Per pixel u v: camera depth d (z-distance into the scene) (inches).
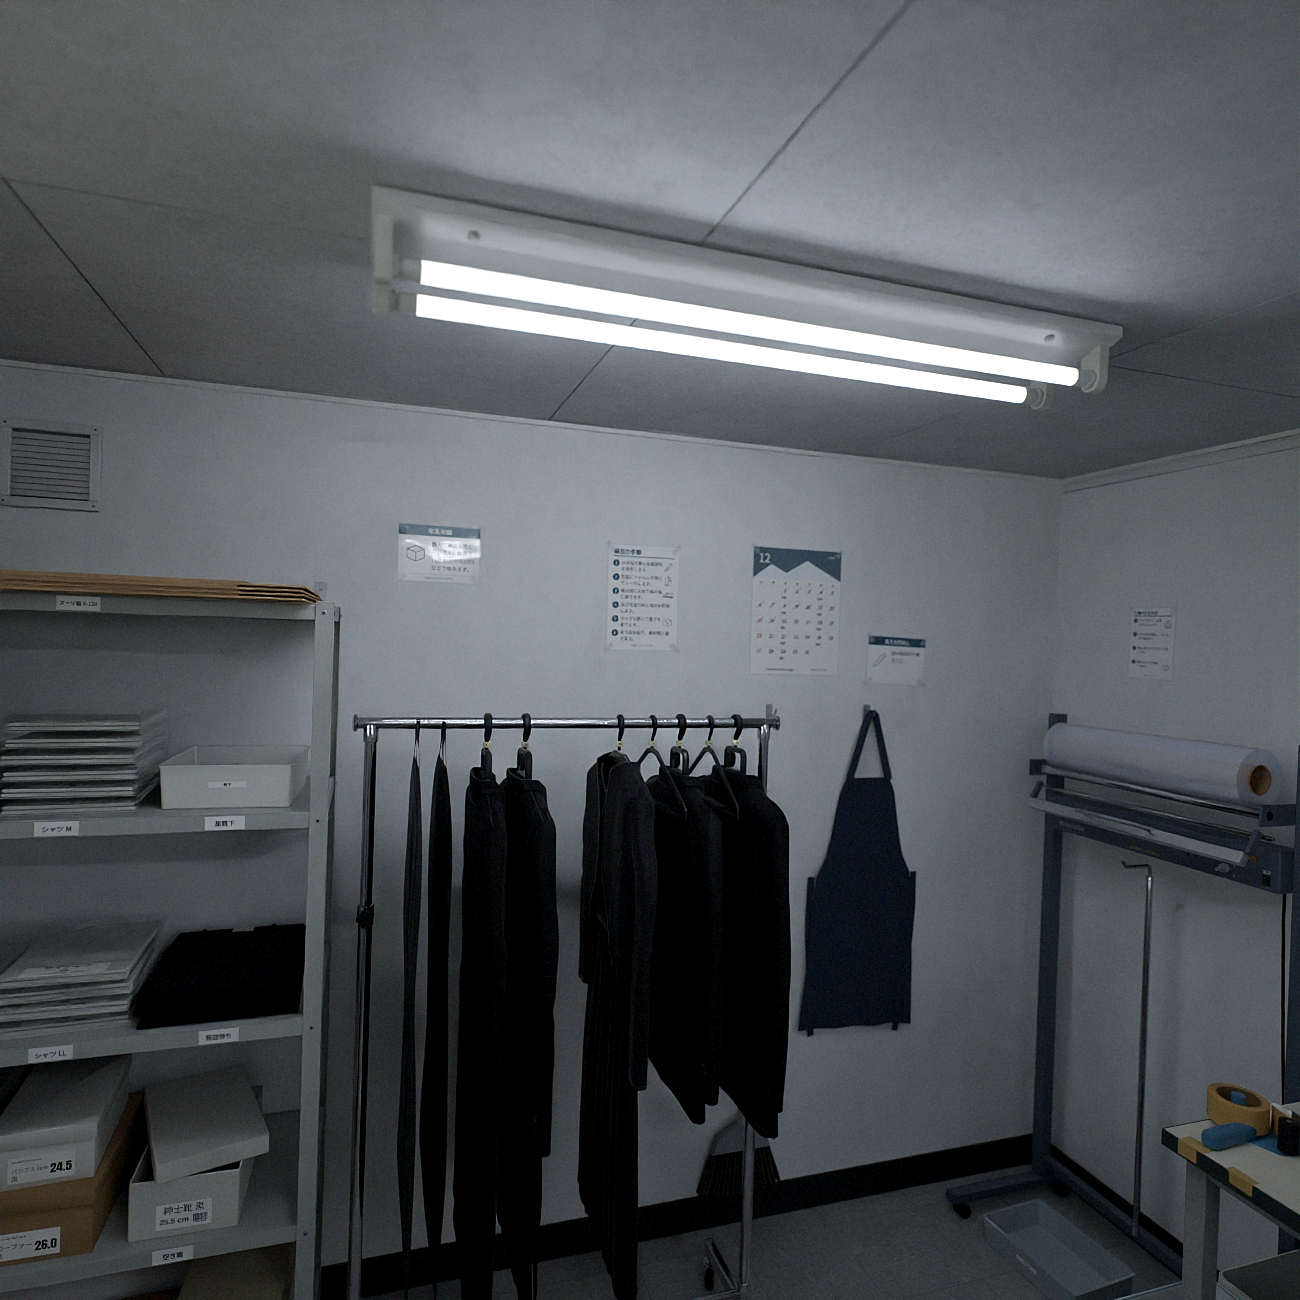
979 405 82.02
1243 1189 58.87
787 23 32.05
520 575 93.20
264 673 85.33
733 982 80.57
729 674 101.24
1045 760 106.67
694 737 100.00
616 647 96.73
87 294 61.31
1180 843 85.27
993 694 113.29
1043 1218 103.46
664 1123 99.77
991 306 56.93
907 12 31.29
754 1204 103.30
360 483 87.83
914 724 109.50
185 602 66.45
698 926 73.16
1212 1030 93.38
